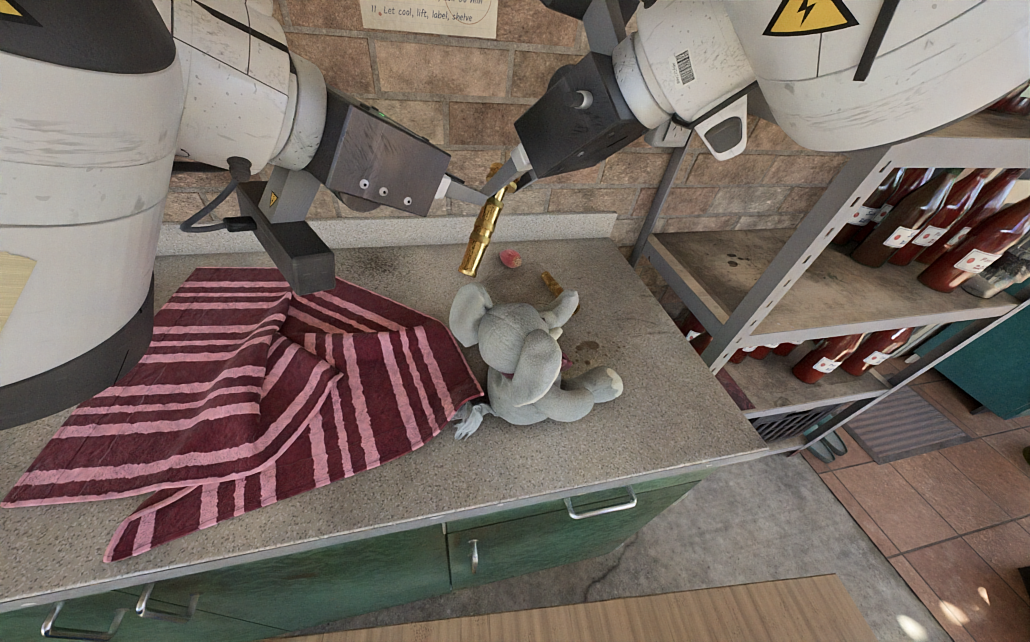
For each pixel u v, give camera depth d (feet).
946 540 4.374
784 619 1.514
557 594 3.648
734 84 0.742
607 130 0.828
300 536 1.331
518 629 1.416
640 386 1.971
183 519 1.324
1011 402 5.415
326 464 1.510
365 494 1.454
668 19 0.704
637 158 2.695
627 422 1.801
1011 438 5.557
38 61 0.255
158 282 2.222
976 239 2.679
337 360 1.866
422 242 2.752
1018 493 4.902
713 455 1.713
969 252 2.720
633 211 3.040
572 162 0.989
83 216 0.338
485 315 1.484
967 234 2.758
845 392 3.701
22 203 0.297
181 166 0.650
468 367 1.933
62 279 0.359
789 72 0.486
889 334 3.511
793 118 0.551
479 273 2.574
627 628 1.447
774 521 4.352
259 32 0.567
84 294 0.387
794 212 3.463
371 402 1.738
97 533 1.283
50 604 1.432
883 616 3.758
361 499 1.439
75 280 0.370
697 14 0.672
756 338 2.395
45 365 0.404
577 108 0.815
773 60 0.488
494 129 2.337
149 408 1.618
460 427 1.621
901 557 4.186
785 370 3.850
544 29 2.008
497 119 2.298
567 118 0.872
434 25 1.881
